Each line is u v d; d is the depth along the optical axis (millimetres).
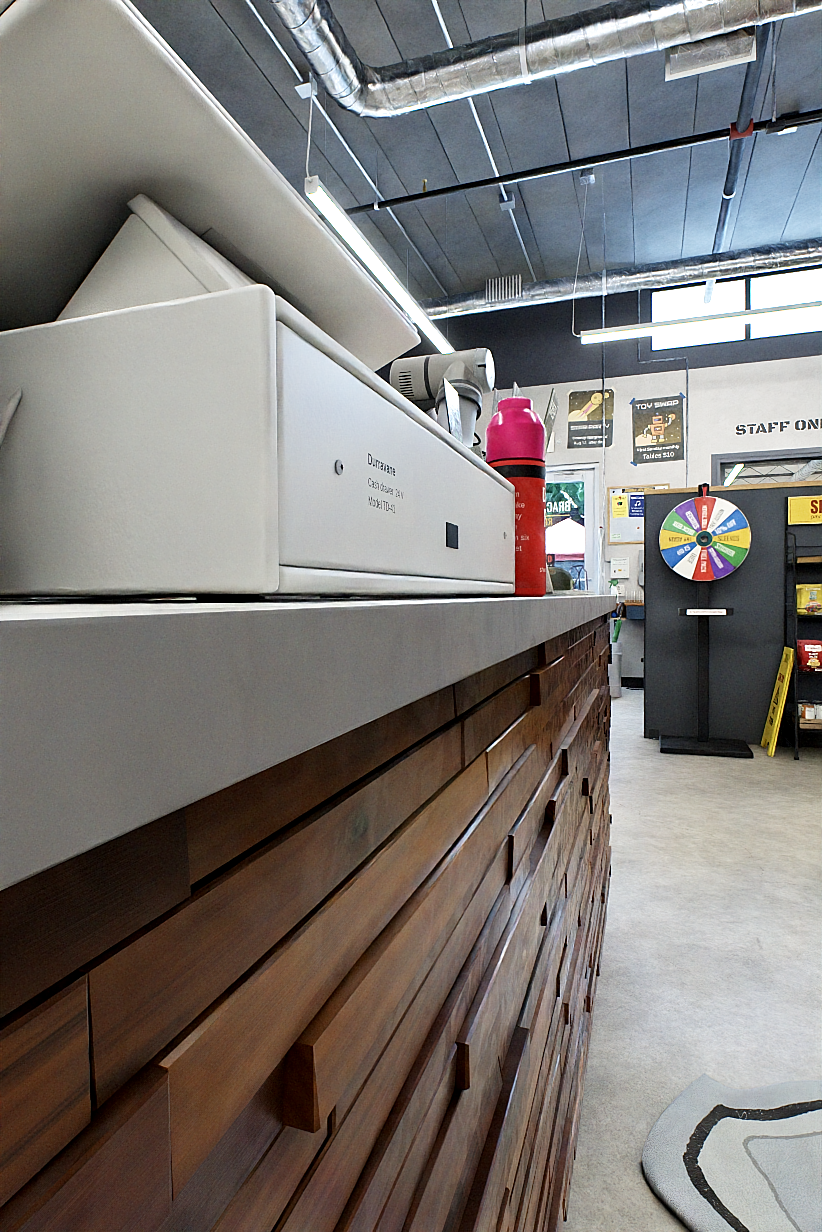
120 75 281
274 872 194
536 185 5125
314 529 236
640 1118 1164
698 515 3935
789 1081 1231
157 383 219
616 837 2520
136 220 326
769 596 4010
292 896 204
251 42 3774
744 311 4680
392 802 285
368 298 506
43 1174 118
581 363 6659
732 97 4222
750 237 5894
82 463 230
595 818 1325
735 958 1674
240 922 178
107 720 109
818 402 6002
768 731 3882
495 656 385
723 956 1684
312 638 175
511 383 6890
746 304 6213
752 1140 1098
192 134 320
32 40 256
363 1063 260
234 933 175
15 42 254
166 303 217
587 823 1163
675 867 2238
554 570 1126
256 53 3851
